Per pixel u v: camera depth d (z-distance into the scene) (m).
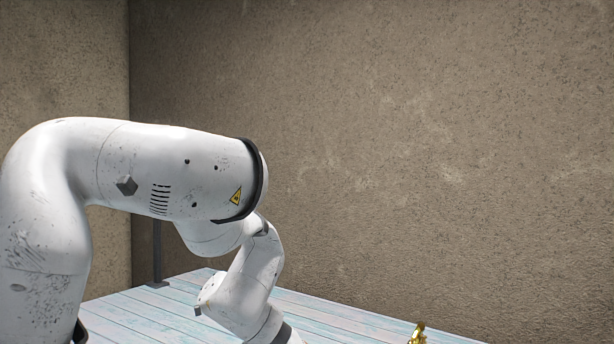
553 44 1.289
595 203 1.253
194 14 2.104
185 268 2.242
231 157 0.490
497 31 1.370
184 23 2.145
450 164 1.474
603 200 1.242
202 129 2.117
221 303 0.719
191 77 2.139
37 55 2.074
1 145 1.988
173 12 2.184
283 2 1.813
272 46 1.857
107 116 2.345
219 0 2.009
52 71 2.127
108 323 1.419
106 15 2.305
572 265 1.293
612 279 1.241
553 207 1.312
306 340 1.334
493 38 1.378
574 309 1.297
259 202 0.559
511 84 1.357
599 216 1.250
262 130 1.913
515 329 1.390
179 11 2.160
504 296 1.403
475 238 1.442
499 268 1.406
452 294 1.494
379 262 1.639
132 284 2.501
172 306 1.560
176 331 1.374
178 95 2.198
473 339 1.464
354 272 1.700
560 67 1.282
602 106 1.231
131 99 2.410
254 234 0.713
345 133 1.687
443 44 1.464
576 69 1.261
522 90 1.341
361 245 1.676
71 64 2.191
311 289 1.816
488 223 1.417
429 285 1.537
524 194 1.354
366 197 1.653
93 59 2.270
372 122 1.622
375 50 1.600
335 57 1.693
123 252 2.465
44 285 0.391
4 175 0.411
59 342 0.405
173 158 0.418
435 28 1.476
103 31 2.299
